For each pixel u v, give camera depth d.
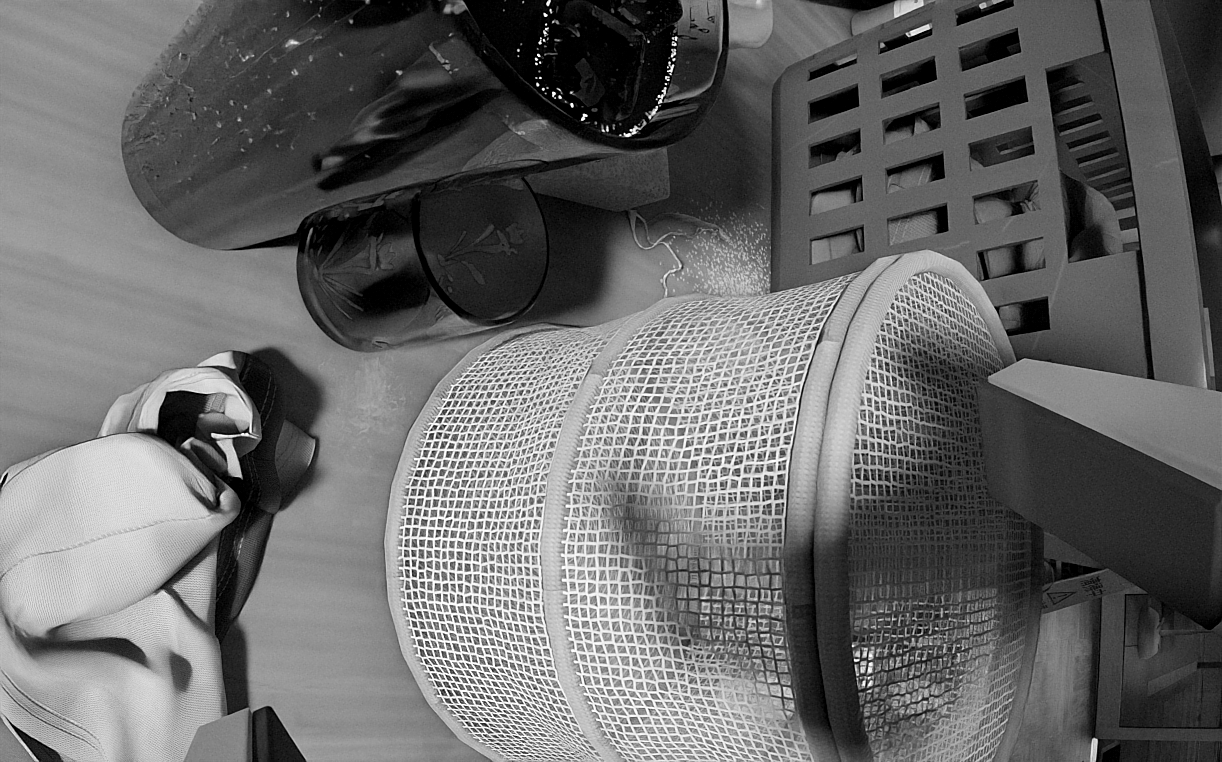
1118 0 0.342
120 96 0.230
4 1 0.202
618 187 0.354
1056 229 0.360
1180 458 0.067
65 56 0.216
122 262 0.229
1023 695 0.287
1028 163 0.375
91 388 0.219
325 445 0.275
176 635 0.222
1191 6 0.596
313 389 0.273
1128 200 0.661
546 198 0.360
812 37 0.563
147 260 0.235
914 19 0.437
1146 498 0.071
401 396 0.299
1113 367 0.332
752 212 0.479
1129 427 0.073
